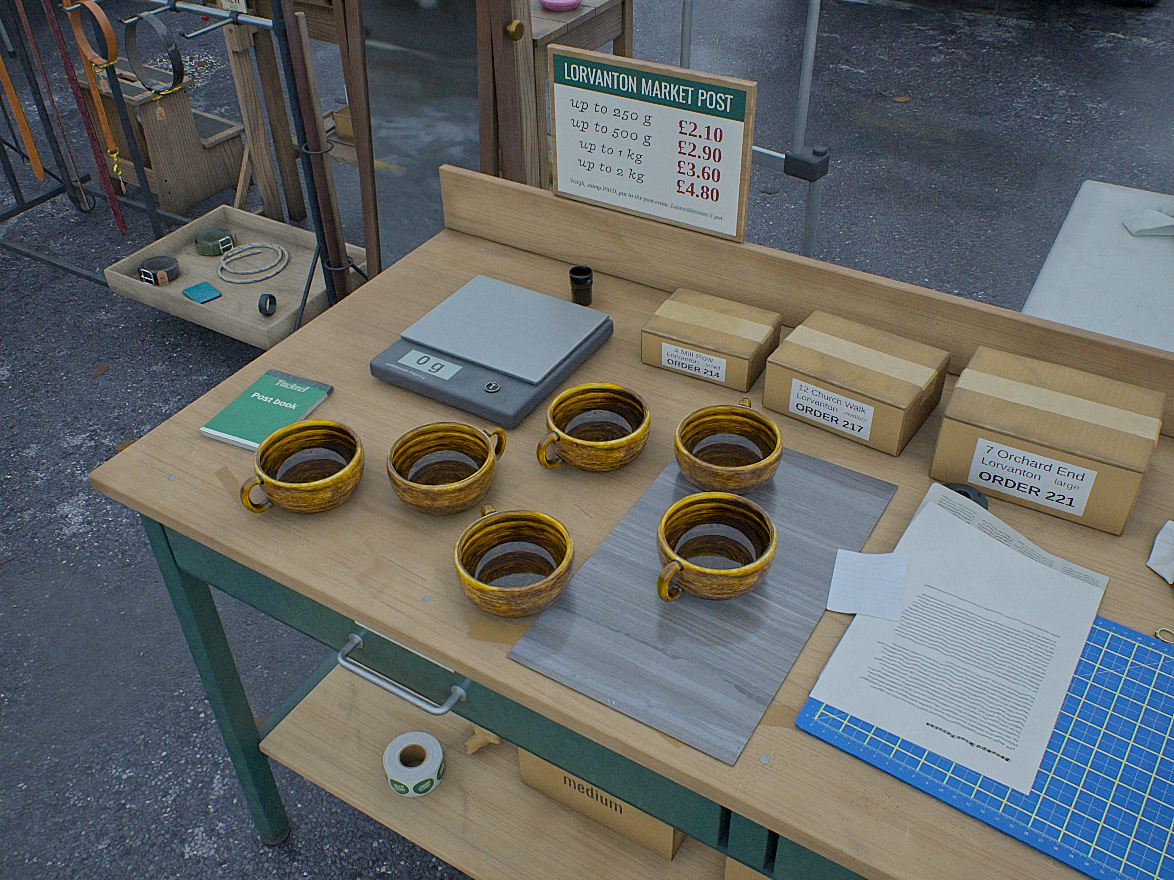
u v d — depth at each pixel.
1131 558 1.211
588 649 1.127
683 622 1.152
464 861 1.578
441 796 1.662
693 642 1.131
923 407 1.368
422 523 1.285
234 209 3.347
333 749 1.733
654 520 1.276
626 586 1.195
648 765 1.041
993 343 1.429
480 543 1.216
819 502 1.292
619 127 1.562
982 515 1.218
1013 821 0.960
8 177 3.505
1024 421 1.245
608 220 1.658
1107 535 1.240
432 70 2.361
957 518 1.215
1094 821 0.958
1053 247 1.957
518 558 1.221
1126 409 1.257
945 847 0.947
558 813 1.634
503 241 1.800
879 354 1.391
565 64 1.553
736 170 1.499
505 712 1.191
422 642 1.146
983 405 1.270
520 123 2.848
